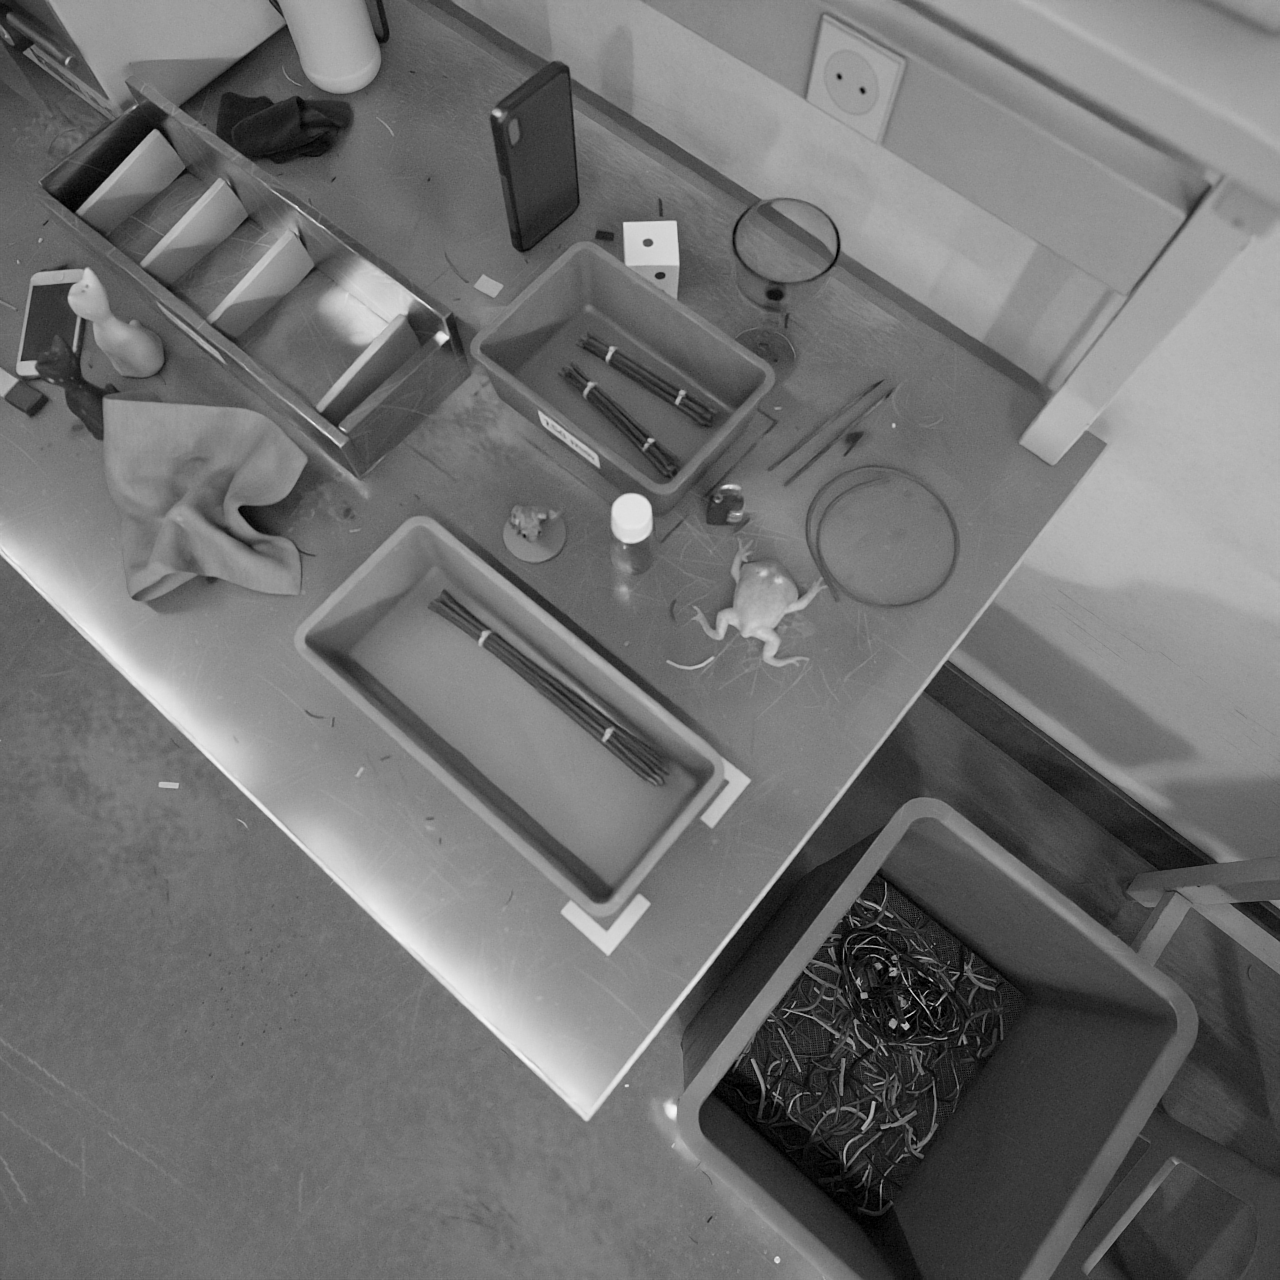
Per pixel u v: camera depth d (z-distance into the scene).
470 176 0.939
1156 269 0.613
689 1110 0.831
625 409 0.849
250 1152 1.373
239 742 0.756
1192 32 0.314
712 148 0.944
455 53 0.993
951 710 1.572
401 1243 1.335
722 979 1.447
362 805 0.739
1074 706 1.305
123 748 1.567
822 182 0.878
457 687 0.767
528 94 0.755
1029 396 0.855
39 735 1.575
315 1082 1.403
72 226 0.847
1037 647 1.253
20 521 0.820
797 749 0.752
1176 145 0.321
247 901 1.487
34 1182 1.360
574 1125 1.383
